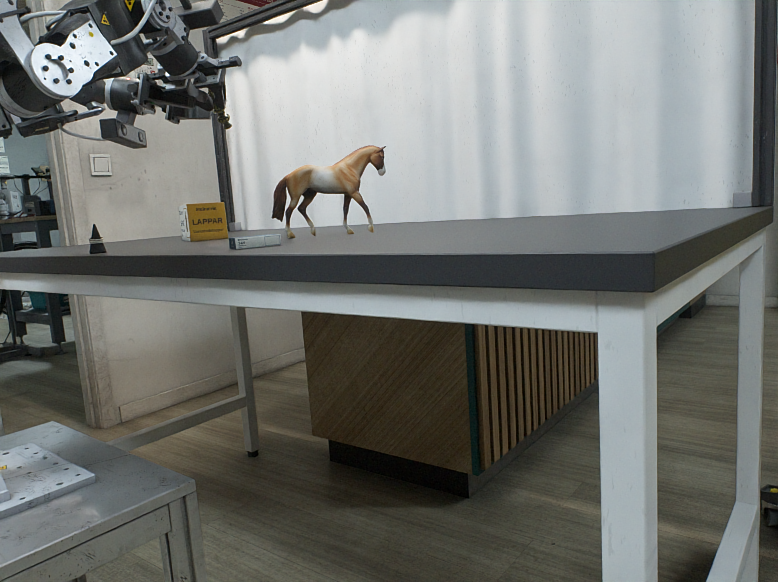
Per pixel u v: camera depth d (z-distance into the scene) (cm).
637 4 114.9
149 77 92.5
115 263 89.7
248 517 163.0
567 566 131.9
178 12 89.5
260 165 187.0
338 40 160.4
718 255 69.4
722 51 107.7
